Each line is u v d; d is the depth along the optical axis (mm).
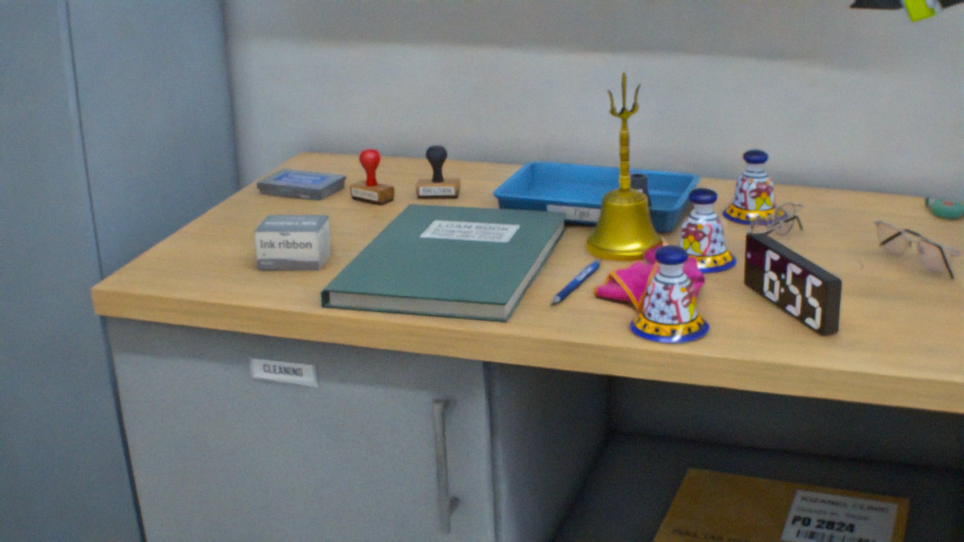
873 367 1223
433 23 1868
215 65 1959
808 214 1645
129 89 1743
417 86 1917
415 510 1496
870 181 1734
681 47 1756
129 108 1749
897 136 1695
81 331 1761
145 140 1798
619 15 1768
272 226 1529
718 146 1794
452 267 1457
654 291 1304
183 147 1899
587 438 1853
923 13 1183
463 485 1458
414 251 1510
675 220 1593
